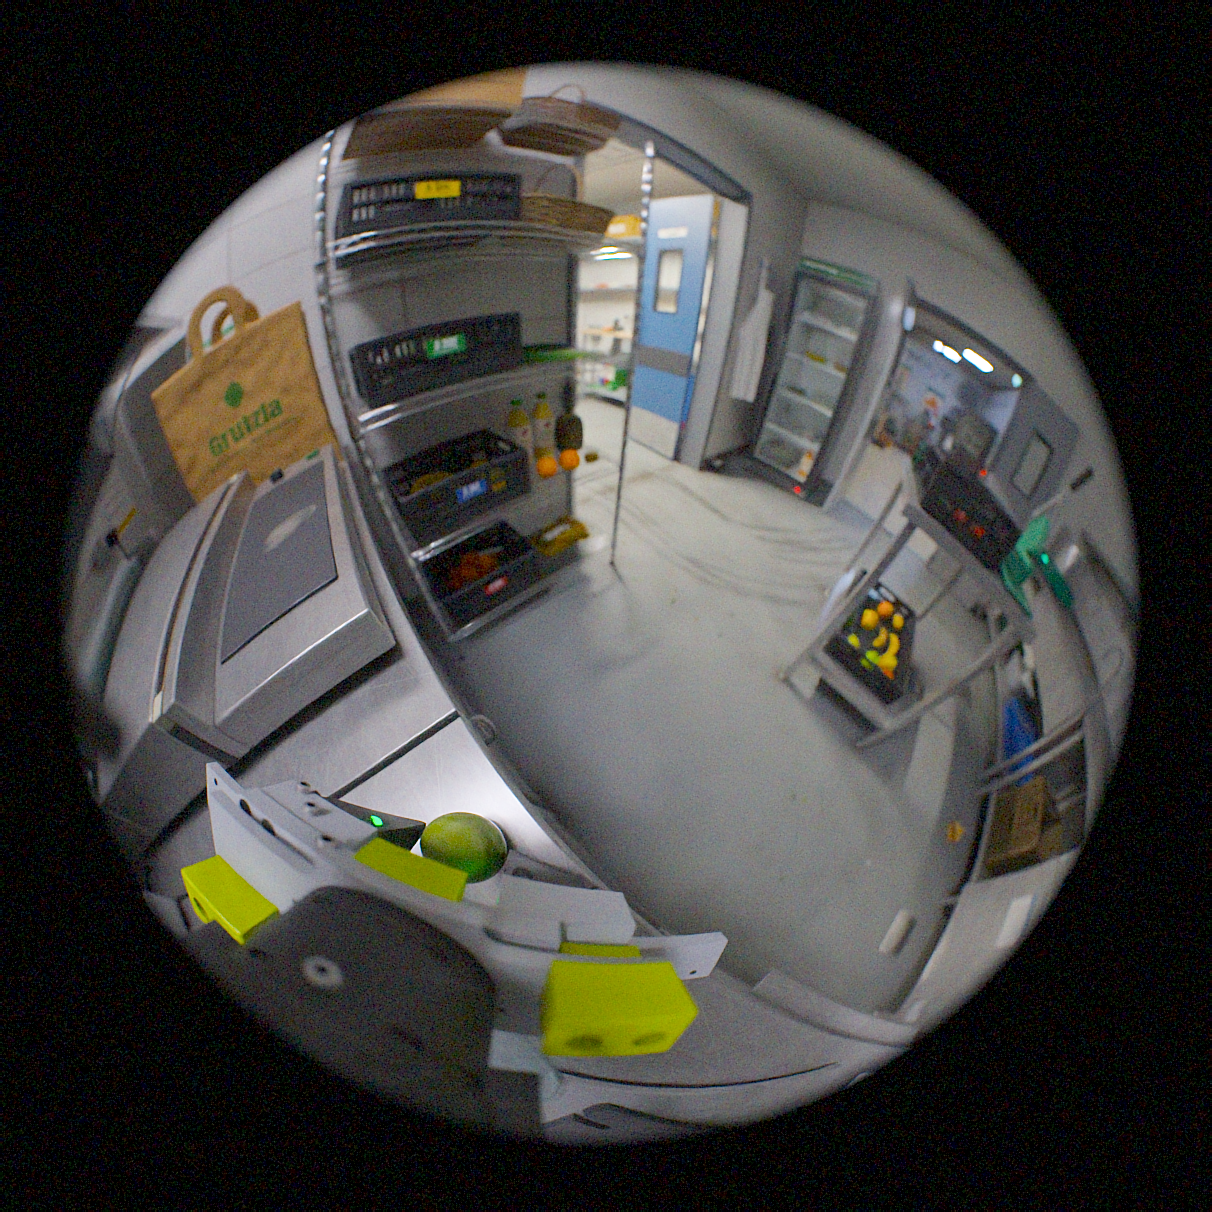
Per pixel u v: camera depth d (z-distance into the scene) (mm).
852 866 672
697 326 1559
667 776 964
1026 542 317
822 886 649
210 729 99
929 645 1331
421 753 178
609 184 1230
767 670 1237
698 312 1472
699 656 1274
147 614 92
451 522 829
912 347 3635
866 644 1095
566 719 1084
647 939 64
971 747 863
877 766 922
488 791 168
